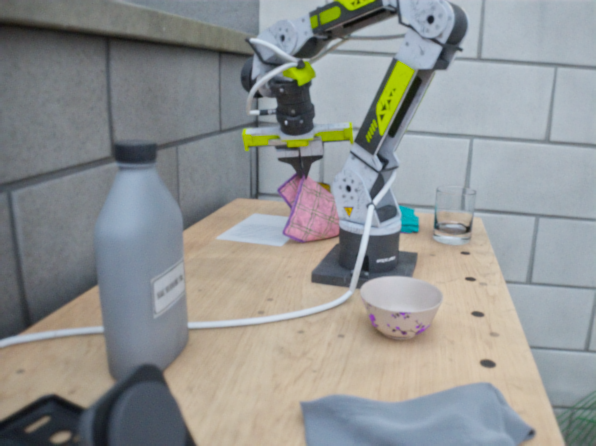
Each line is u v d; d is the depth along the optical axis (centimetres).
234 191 123.2
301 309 62.7
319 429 40.6
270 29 74.1
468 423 38.9
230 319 58.8
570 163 129.9
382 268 72.1
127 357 43.9
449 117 130.4
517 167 131.5
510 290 139.8
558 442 40.5
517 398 46.6
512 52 124.8
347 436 39.9
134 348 43.8
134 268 42.2
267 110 79.9
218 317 59.1
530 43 123.9
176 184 92.8
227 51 108.7
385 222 72.2
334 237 92.0
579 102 125.9
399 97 64.7
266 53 75.3
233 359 50.5
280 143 82.2
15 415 36.7
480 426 39.8
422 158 133.5
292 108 77.6
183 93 92.4
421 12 61.0
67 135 61.7
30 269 56.4
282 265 76.9
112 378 45.3
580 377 143.9
